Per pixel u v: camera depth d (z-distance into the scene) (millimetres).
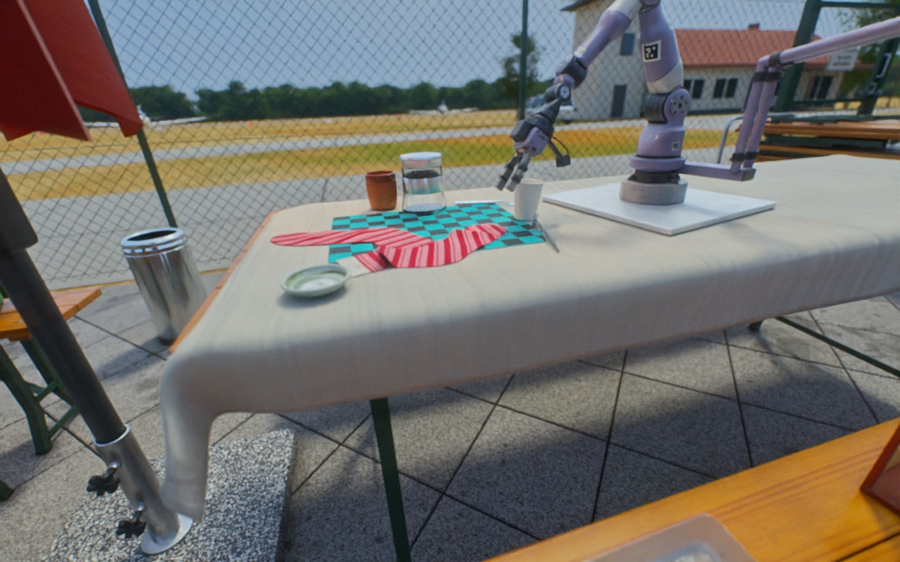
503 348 529
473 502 1056
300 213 971
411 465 1174
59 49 569
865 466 588
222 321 462
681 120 824
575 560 481
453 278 563
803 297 669
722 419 1297
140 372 1657
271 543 911
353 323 458
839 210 828
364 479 1135
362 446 1248
